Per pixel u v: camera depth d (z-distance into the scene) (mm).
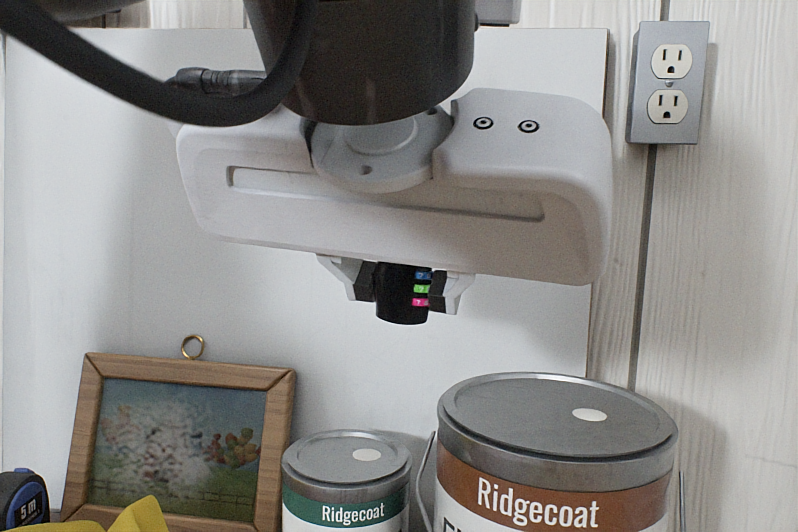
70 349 685
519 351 613
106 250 673
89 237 675
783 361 631
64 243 680
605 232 262
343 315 638
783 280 620
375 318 633
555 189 245
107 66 87
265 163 285
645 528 413
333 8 196
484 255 294
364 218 296
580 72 591
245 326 654
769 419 641
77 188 674
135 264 669
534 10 619
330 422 646
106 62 87
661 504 423
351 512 494
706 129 611
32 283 688
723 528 664
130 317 673
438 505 468
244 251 650
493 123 262
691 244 628
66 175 675
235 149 283
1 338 764
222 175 298
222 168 295
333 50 207
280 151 277
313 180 290
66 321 684
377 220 295
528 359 613
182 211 658
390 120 228
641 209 630
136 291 670
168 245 662
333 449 553
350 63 210
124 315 674
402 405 634
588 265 279
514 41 599
